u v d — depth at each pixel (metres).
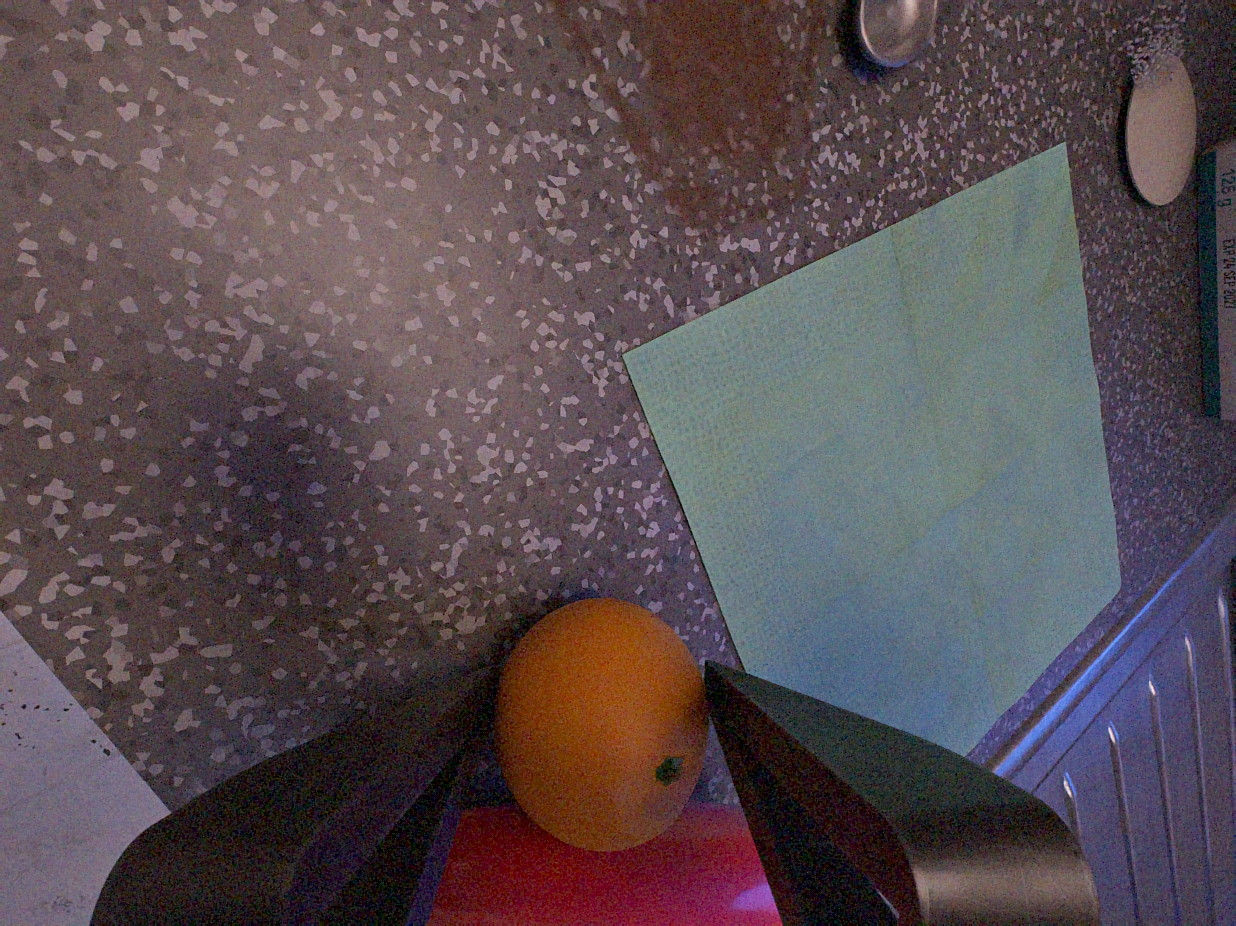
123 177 0.103
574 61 0.137
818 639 0.196
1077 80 0.228
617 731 0.108
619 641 0.118
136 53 0.102
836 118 0.175
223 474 0.115
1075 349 0.247
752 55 0.159
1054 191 0.228
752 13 0.157
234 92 0.109
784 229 0.171
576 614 0.126
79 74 0.099
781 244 0.171
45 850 0.207
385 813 0.080
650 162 0.149
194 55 0.106
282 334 0.117
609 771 0.107
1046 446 0.244
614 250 0.148
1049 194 0.227
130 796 0.217
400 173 0.123
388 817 0.081
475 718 0.121
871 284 0.188
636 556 0.161
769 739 0.098
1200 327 0.300
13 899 0.205
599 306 0.147
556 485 0.148
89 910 0.215
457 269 0.131
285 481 0.120
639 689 0.112
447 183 0.128
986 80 0.204
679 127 0.151
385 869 0.095
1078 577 0.270
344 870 0.070
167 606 0.114
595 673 0.113
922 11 0.177
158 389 0.109
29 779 0.203
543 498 0.147
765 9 0.159
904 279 0.195
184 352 0.110
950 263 0.204
